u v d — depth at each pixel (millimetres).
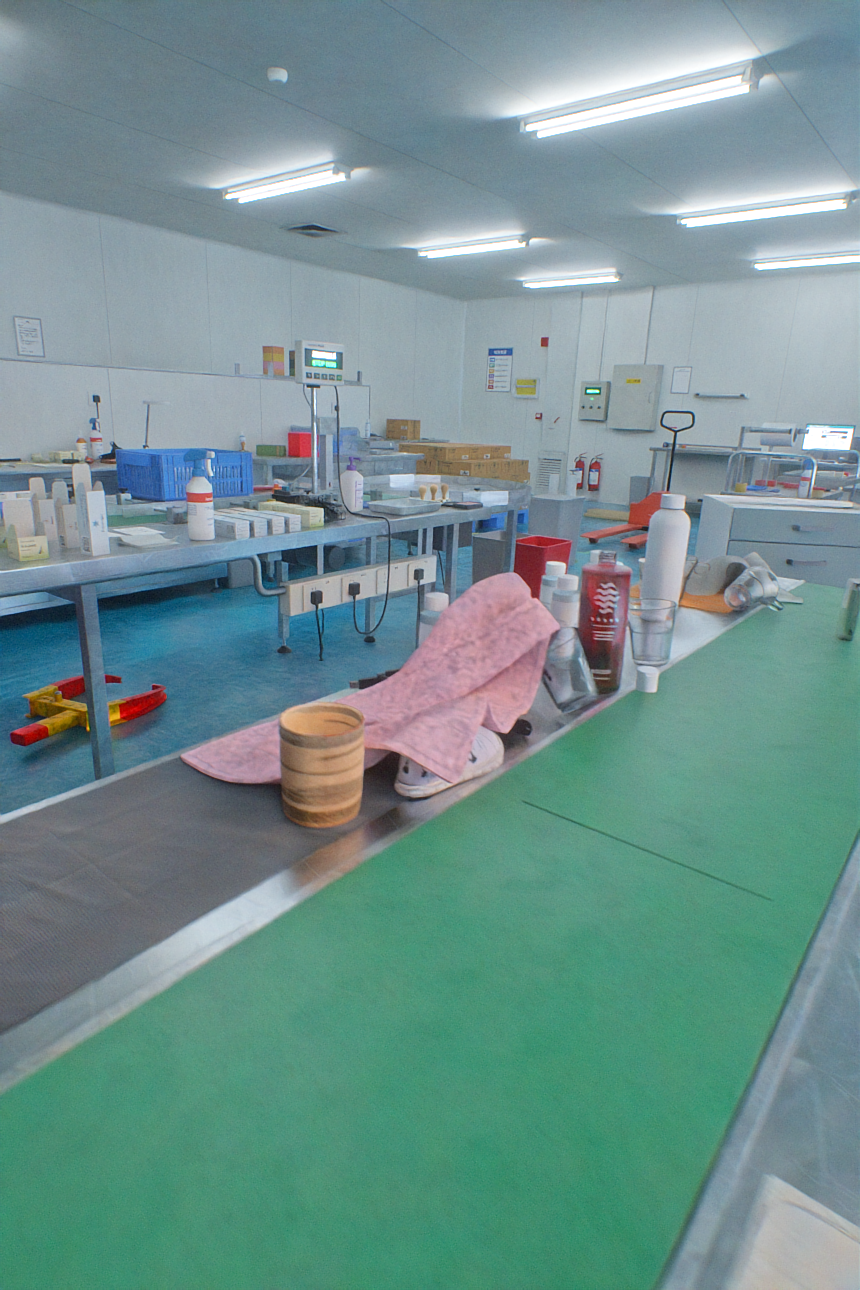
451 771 666
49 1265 307
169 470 2638
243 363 8236
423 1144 364
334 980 466
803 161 4707
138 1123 369
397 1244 320
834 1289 293
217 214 6583
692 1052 423
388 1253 316
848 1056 427
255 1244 318
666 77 3628
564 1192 344
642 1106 388
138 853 590
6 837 605
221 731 2627
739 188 5296
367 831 635
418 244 7461
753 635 1263
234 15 3205
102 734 1907
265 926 512
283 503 2350
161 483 2627
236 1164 351
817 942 518
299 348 2305
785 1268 300
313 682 3129
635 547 6644
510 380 10811
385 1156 357
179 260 7391
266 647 3559
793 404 8582
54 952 481
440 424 11186
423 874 576
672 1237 327
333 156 4951
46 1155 352
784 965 494
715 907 550
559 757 783
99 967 470
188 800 672
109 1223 324
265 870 575
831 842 642
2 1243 314
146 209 6505
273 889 555
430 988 462
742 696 978
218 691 2991
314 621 4022
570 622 1036
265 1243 318
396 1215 331
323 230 7006
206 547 1900
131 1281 303
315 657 3443
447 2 3039
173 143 4820
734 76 3514
